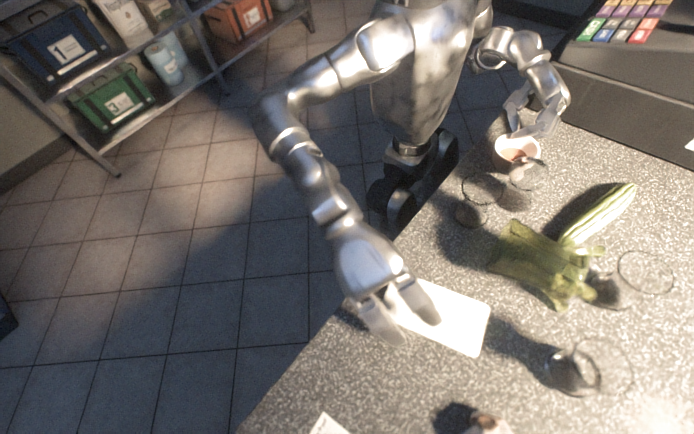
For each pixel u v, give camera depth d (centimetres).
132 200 185.8
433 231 57.5
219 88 230.6
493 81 202.5
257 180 182.9
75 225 181.1
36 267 169.5
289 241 160.4
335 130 196.2
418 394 45.0
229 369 132.9
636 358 44.3
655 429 40.2
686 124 53.3
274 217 168.7
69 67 158.9
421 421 43.4
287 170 45.1
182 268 159.4
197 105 223.5
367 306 41.8
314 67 48.6
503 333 47.7
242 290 150.1
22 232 182.8
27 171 203.0
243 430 45.2
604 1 62.0
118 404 130.8
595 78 57.2
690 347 44.2
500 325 48.3
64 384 137.2
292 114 50.4
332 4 272.4
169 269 159.9
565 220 55.7
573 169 60.8
